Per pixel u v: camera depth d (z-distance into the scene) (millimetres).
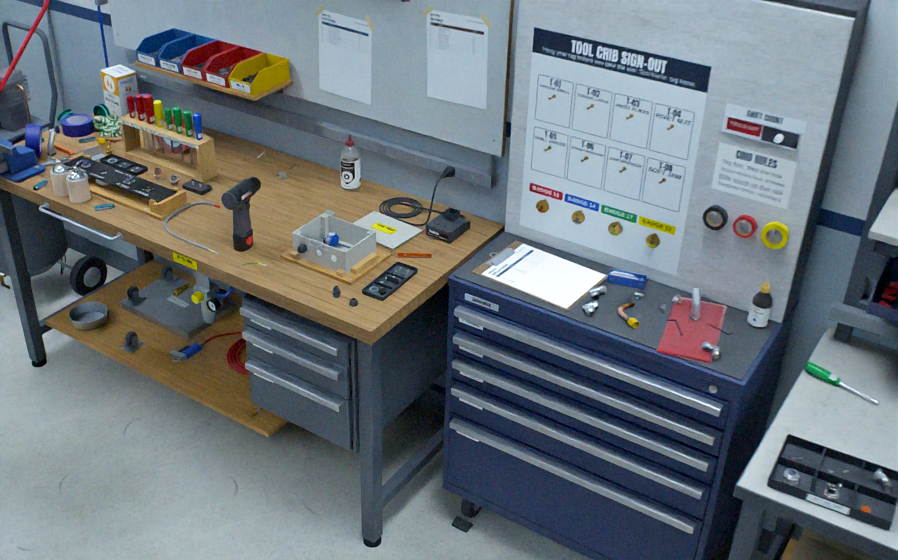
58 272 4663
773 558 3048
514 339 2841
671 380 2606
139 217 3272
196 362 3791
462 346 2931
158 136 3675
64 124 3771
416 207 3345
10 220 3715
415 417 3838
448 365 3039
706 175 2637
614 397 2708
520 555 3262
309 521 3372
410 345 3171
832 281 2749
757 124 2499
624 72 2641
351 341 2873
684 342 2614
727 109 2526
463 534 3335
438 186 3391
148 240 3155
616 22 2593
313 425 3122
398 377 3169
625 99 2673
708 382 2538
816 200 2564
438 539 3315
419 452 3422
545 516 3085
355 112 3404
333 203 3379
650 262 2849
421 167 3351
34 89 4458
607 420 2766
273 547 3270
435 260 3079
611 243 2895
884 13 2380
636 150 2720
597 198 2856
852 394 2556
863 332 2761
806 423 2457
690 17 2477
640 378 2626
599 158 2796
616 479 2854
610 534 2962
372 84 3309
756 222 2614
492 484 3157
